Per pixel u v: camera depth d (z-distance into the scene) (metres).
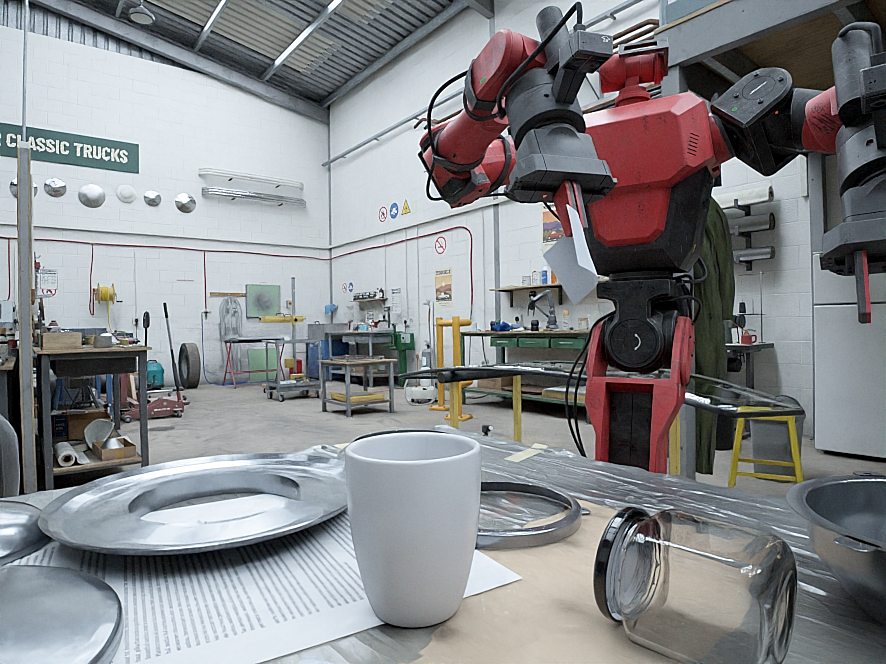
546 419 5.475
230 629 0.308
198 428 5.270
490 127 0.760
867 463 3.488
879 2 2.442
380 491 0.296
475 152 0.816
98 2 8.364
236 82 9.747
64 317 8.164
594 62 0.560
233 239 9.767
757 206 4.649
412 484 0.293
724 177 4.866
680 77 2.701
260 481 0.569
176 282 9.199
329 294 11.018
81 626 0.285
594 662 0.275
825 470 3.365
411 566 0.297
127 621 0.316
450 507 0.300
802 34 2.749
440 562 0.300
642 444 0.942
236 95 9.850
